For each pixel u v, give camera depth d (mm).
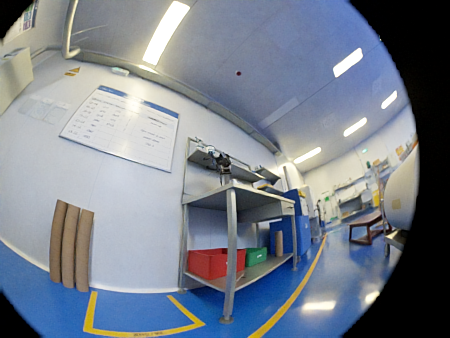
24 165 461
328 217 3237
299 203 1853
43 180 571
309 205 3062
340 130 2260
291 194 2068
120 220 848
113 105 1188
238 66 1717
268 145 2927
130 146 1133
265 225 1752
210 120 2047
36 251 315
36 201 477
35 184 509
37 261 277
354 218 1876
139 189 1037
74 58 1022
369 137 1733
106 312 266
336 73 1021
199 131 1768
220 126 2135
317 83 1475
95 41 1109
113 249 719
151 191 1087
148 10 859
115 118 1148
